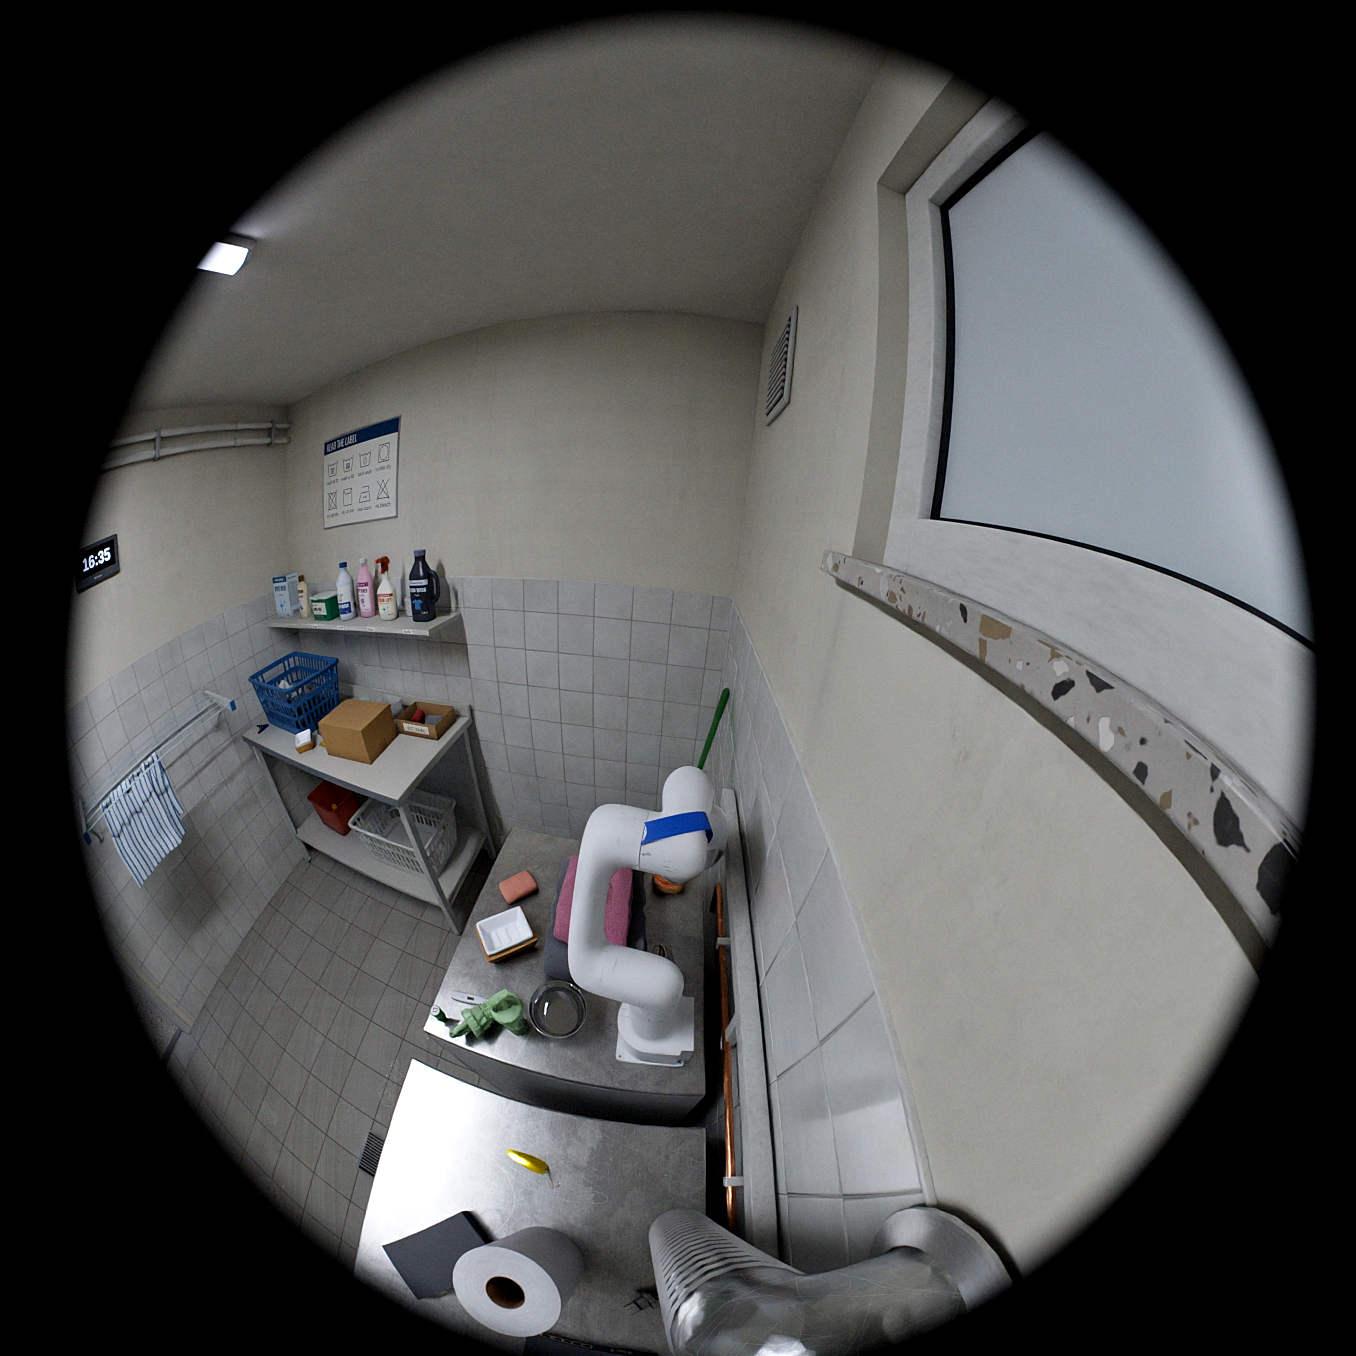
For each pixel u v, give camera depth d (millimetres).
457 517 1238
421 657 1473
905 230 191
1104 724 76
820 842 372
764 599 819
